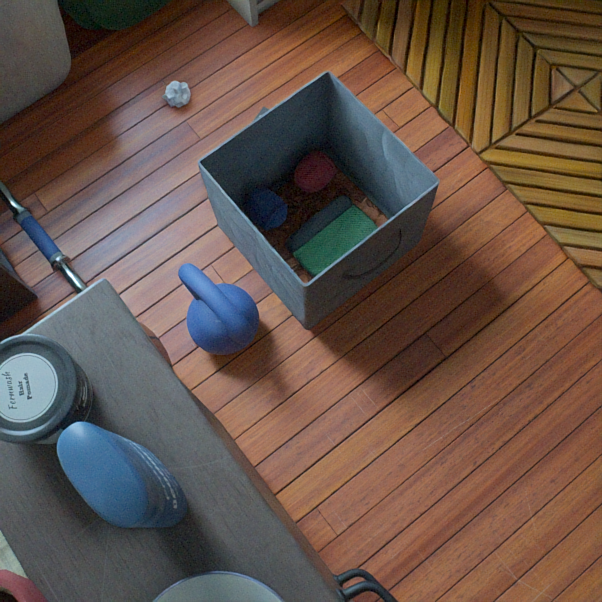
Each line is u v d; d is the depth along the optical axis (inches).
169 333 53.18
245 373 51.75
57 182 58.51
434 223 55.38
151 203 57.33
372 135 49.18
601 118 56.71
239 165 50.72
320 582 18.20
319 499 48.18
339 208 52.97
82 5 58.95
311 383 51.22
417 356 51.54
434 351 51.60
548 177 55.00
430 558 46.36
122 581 18.44
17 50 54.62
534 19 61.04
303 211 54.84
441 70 60.63
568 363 50.72
